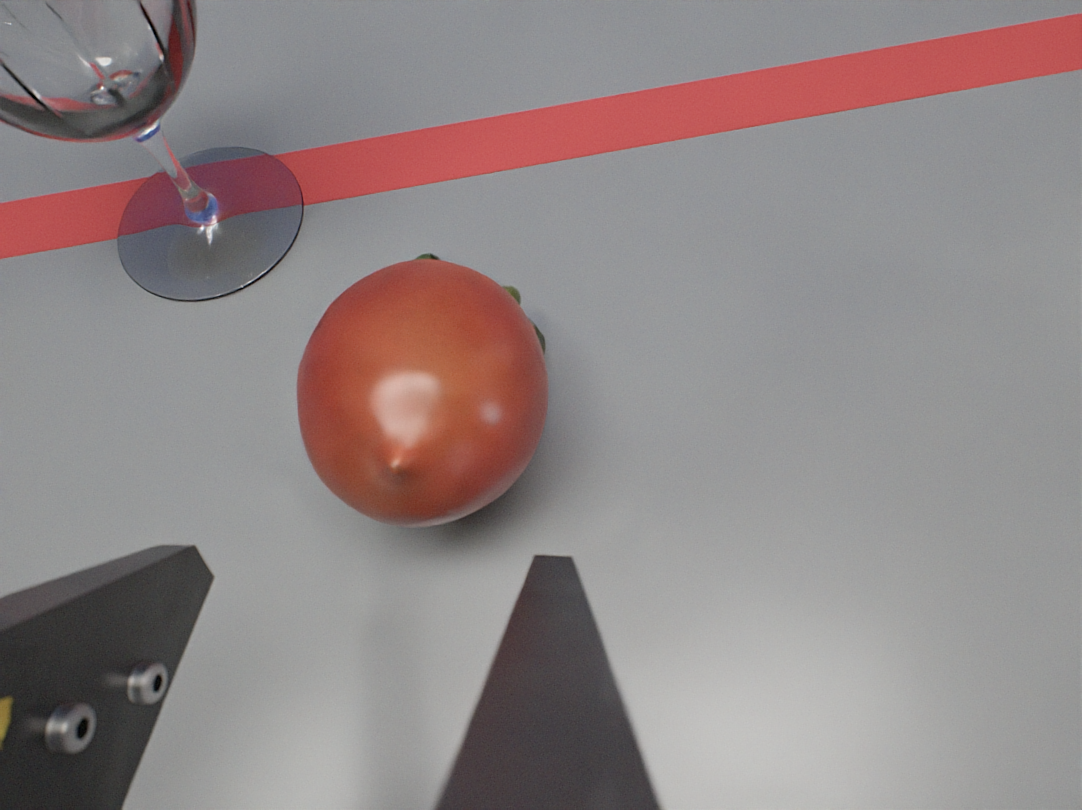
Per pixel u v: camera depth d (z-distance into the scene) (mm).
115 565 127
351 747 191
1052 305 224
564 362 228
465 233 249
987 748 181
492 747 69
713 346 227
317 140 269
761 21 276
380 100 274
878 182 245
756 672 191
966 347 221
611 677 84
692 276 237
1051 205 238
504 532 209
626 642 196
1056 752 180
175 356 238
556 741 70
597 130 261
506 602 202
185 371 236
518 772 65
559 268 241
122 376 237
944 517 203
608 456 216
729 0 281
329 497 217
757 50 271
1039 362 218
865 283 231
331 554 210
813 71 265
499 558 207
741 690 190
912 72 262
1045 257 231
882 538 202
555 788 62
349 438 156
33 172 272
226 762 191
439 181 258
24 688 100
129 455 226
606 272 239
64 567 214
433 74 277
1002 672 187
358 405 154
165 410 231
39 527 219
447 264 181
